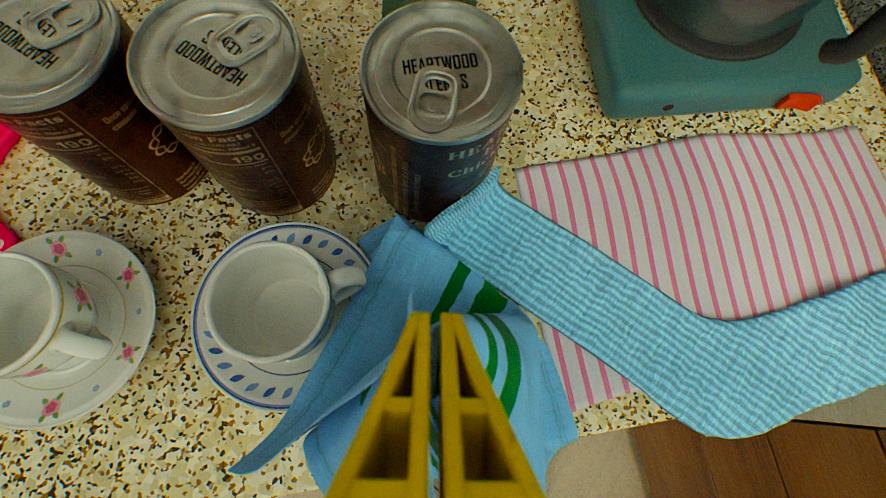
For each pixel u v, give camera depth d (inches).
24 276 10.58
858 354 11.91
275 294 11.32
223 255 11.46
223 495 10.64
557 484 43.55
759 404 11.56
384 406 2.92
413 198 11.12
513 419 6.63
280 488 10.72
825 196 13.33
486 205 12.51
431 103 8.56
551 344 11.85
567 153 13.39
